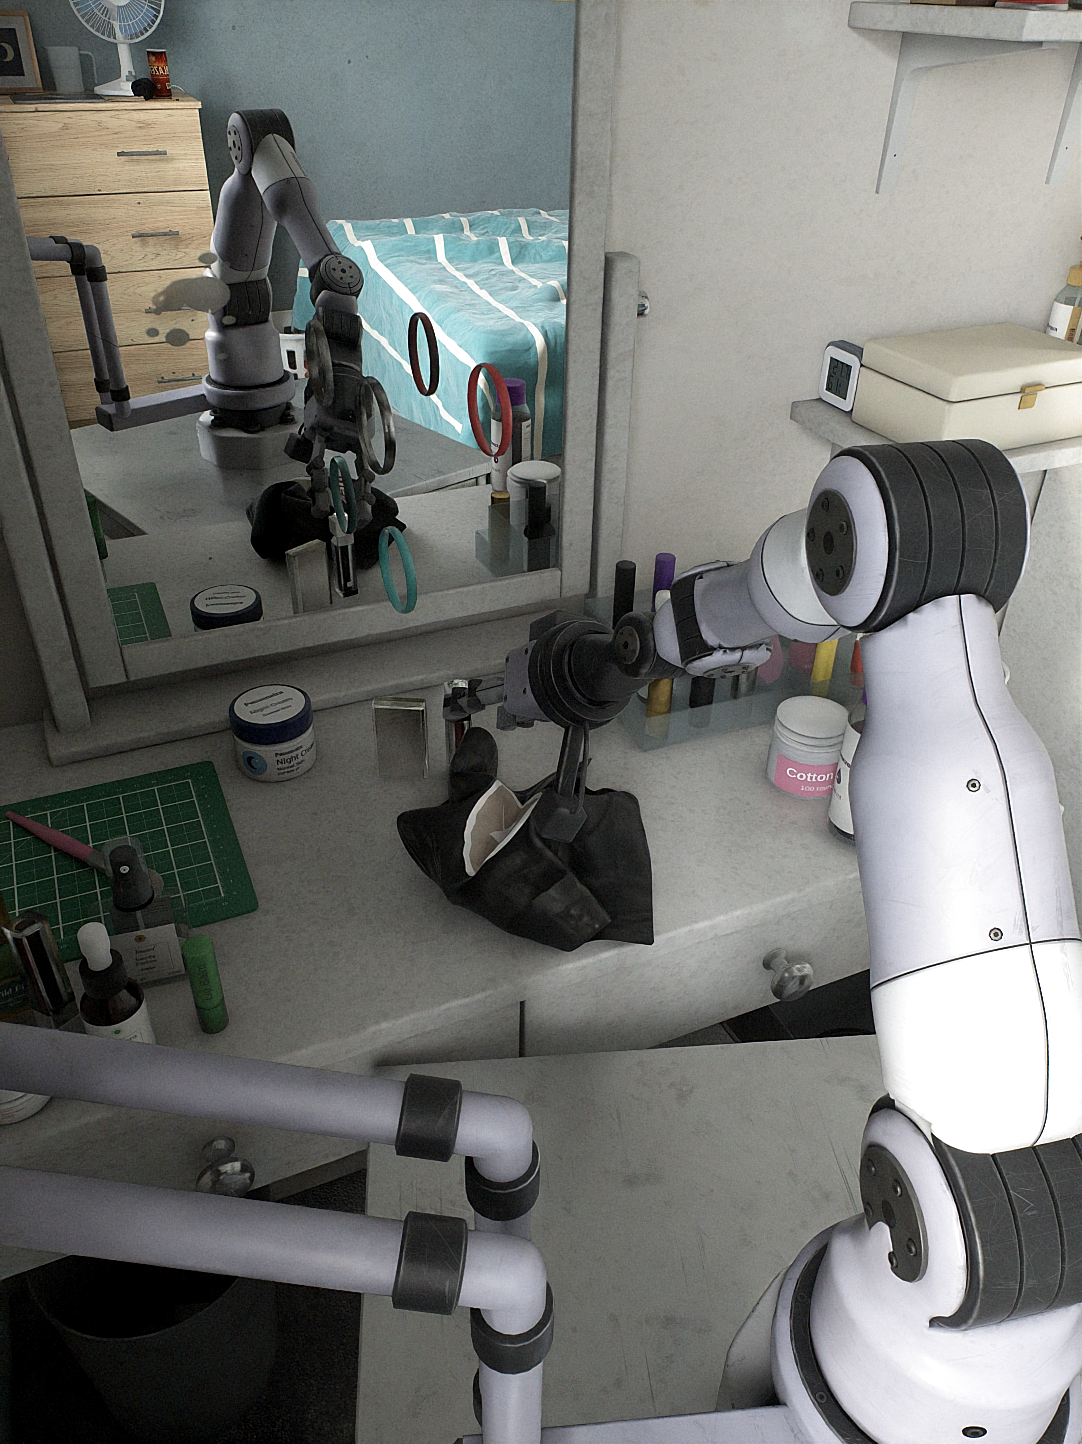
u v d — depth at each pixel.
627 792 0.784
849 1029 1.616
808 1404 0.428
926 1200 0.357
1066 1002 0.348
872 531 0.360
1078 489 1.223
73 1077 0.307
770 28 0.885
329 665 0.972
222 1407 1.127
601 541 0.995
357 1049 0.661
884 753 0.369
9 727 0.907
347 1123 0.313
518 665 0.703
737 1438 0.427
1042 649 1.320
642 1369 0.532
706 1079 0.672
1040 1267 0.347
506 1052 0.742
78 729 0.881
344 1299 1.283
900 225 1.031
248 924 0.727
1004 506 0.362
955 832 0.352
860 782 0.377
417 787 0.853
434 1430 0.507
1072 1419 0.425
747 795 0.853
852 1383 0.411
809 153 0.955
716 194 0.940
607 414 0.929
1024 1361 0.375
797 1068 0.680
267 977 0.689
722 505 1.118
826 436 1.046
